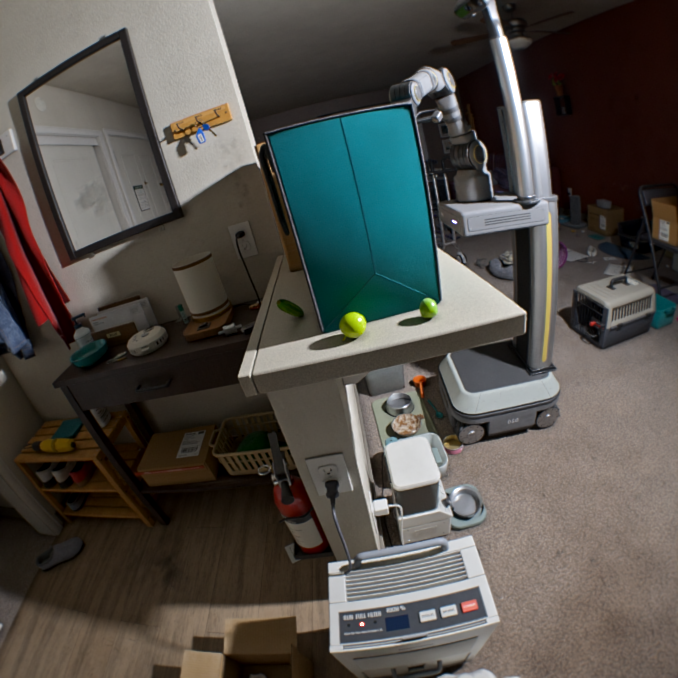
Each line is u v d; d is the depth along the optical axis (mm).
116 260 1119
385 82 5085
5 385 1306
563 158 3482
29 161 952
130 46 788
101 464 1143
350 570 577
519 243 1128
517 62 3516
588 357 1485
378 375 1940
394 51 3352
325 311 515
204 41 807
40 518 1258
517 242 1144
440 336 446
